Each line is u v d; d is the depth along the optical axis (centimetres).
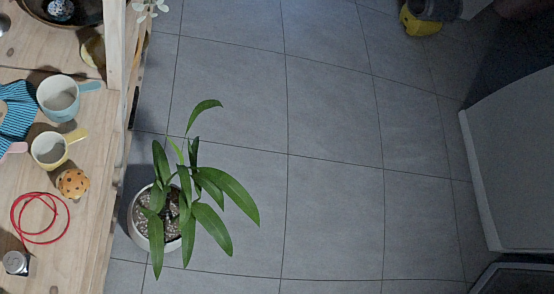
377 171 177.1
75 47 97.7
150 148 185.2
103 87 92.6
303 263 159.3
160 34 214.1
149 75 202.6
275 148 184.2
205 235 167.0
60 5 100.8
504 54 214.4
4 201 80.9
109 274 160.4
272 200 173.0
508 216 147.6
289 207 171.2
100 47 96.3
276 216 169.6
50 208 79.9
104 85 92.8
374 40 215.2
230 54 208.2
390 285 149.8
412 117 190.7
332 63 206.3
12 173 83.6
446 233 158.5
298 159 181.4
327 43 212.7
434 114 191.4
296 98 196.2
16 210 80.1
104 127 88.1
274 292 154.4
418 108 193.3
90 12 101.3
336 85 199.8
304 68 204.5
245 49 209.7
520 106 149.7
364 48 212.0
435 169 175.5
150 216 114.7
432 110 192.7
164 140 186.9
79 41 98.5
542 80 142.8
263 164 180.8
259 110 193.3
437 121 189.2
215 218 116.9
